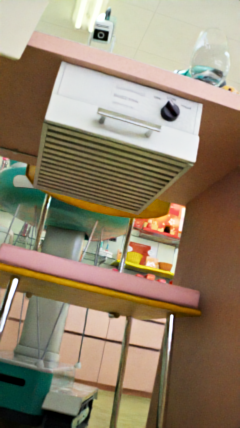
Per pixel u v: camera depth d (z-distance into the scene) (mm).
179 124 688
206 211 1005
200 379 804
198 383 807
